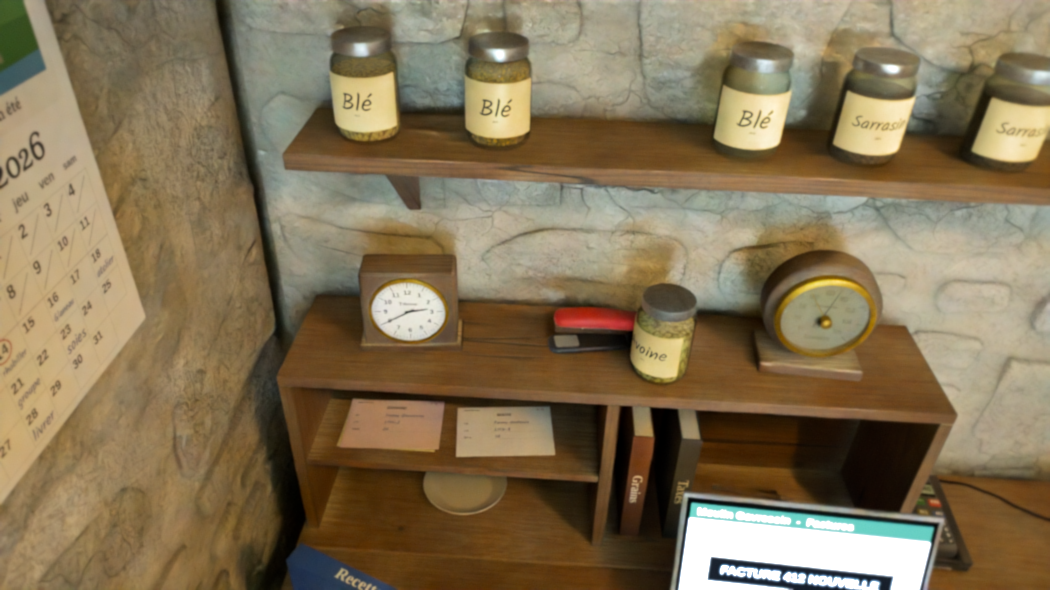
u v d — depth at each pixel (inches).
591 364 42.30
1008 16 36.11
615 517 49.40
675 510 46.58
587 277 45.81
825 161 36.19
